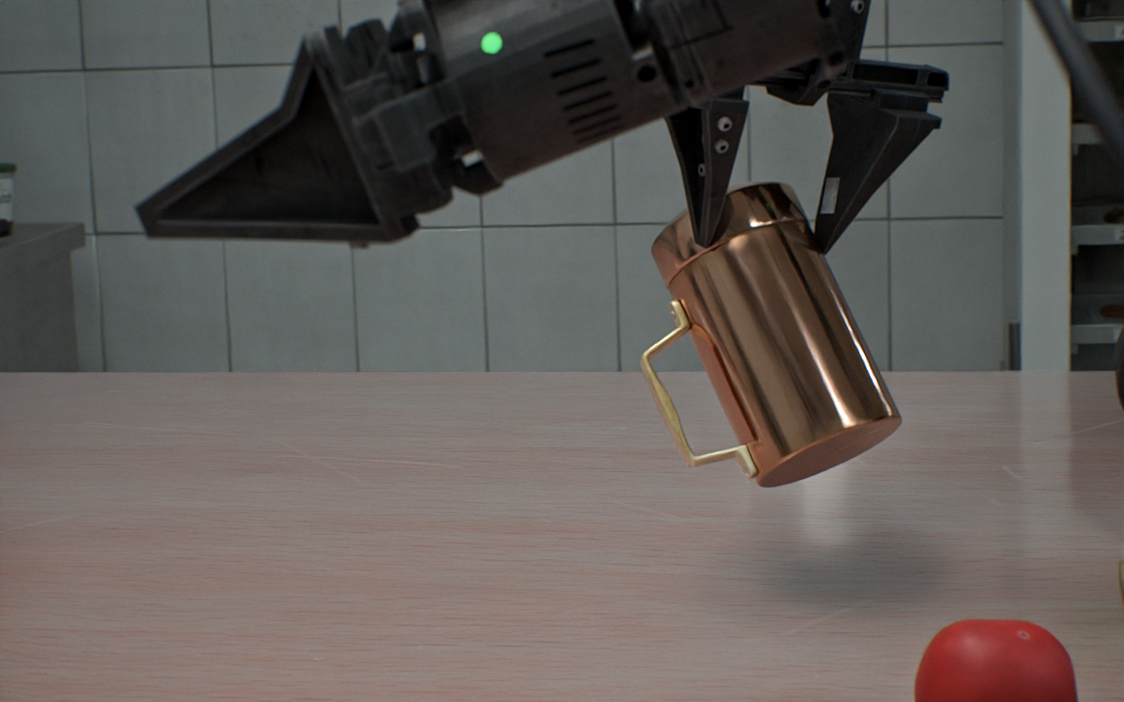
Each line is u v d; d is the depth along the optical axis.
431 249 3.474
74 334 3.359
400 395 1.699
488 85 0.633
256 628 1.101
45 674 1.039
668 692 0.981
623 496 1.348
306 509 1.344
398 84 0.690
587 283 3.448
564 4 0.630
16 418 1.662
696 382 1.709
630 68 0.632
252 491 1.397
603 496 1.350
